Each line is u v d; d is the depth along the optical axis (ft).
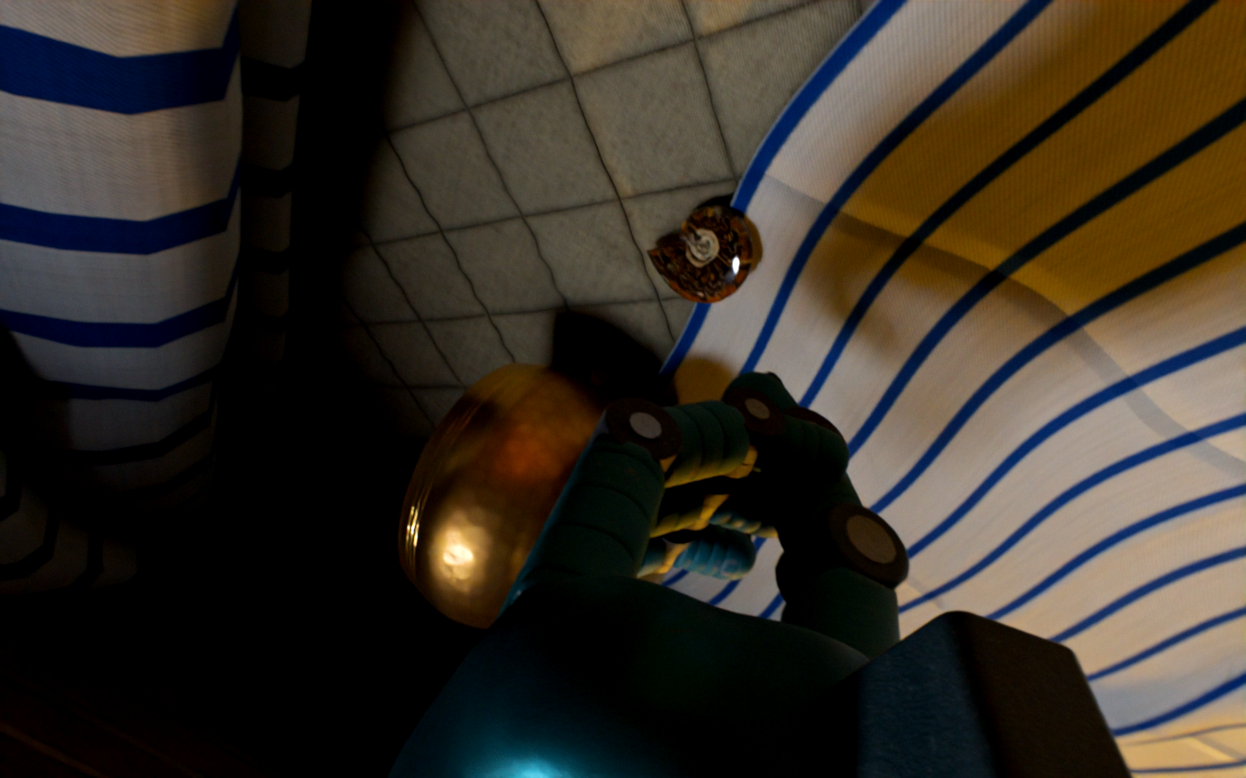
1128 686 1.066
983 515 0.950
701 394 1.005
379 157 0.967
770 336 0.883
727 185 0.787
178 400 0.930
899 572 0.476
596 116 0.788
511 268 1.009
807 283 0.807
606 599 0.238
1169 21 0.527
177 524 2.045
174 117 0.547
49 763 3.337
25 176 0.529
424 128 0.903
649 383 1.074
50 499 1.022
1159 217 0.616
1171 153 0.581
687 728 0.210
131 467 0.998
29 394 0.817
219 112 0.576
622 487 0.390
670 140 0.769
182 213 0.629
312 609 2.164
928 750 0.176
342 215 1.084
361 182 1.010
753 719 0.212
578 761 0.209
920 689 0.187
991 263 0.703
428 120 0.891
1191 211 0.604
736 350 0.920
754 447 0.495
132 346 0.748
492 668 0.237
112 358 0.755
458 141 0.891
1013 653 0.182
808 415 0.581
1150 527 0.852
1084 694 0.181
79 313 0.678
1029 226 0.664
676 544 0.585
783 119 0.683
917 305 0.770
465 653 2.419
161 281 0.682
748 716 0.213
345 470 1.768
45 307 0.662
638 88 0.744
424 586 0.895
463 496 0.830
